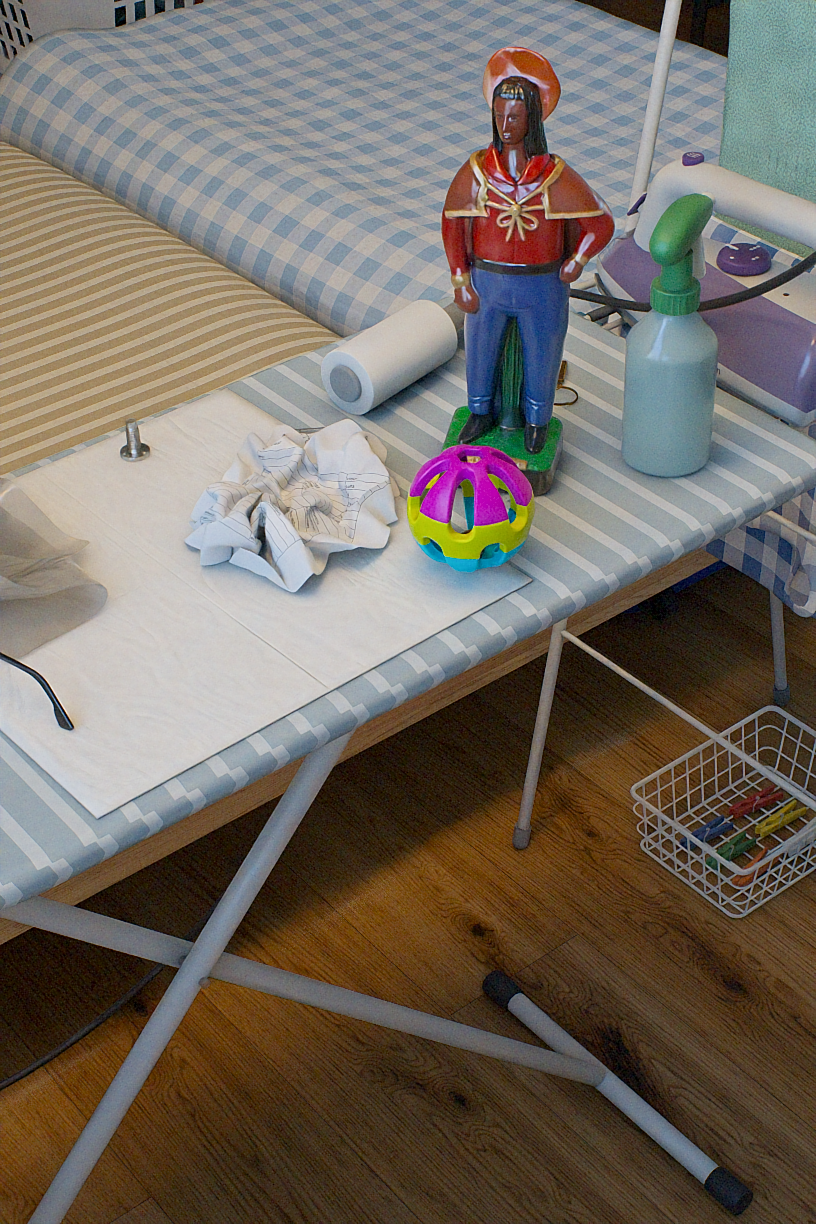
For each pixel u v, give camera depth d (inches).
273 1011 84.31
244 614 49.44
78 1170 58.85
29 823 43.49
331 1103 80.24
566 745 97.82
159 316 83.98
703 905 88.67
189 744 45.38
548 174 49.28
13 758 45.28
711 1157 77.56
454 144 95.78
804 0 69.22
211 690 46.97
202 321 83.44
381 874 90.84
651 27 177.10
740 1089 80.23
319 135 97.09
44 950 87.57
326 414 57.31
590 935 87.38
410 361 57.11
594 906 88.81
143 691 47.04
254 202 91.16
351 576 50.63
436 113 98.84
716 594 107.64
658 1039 82.47
